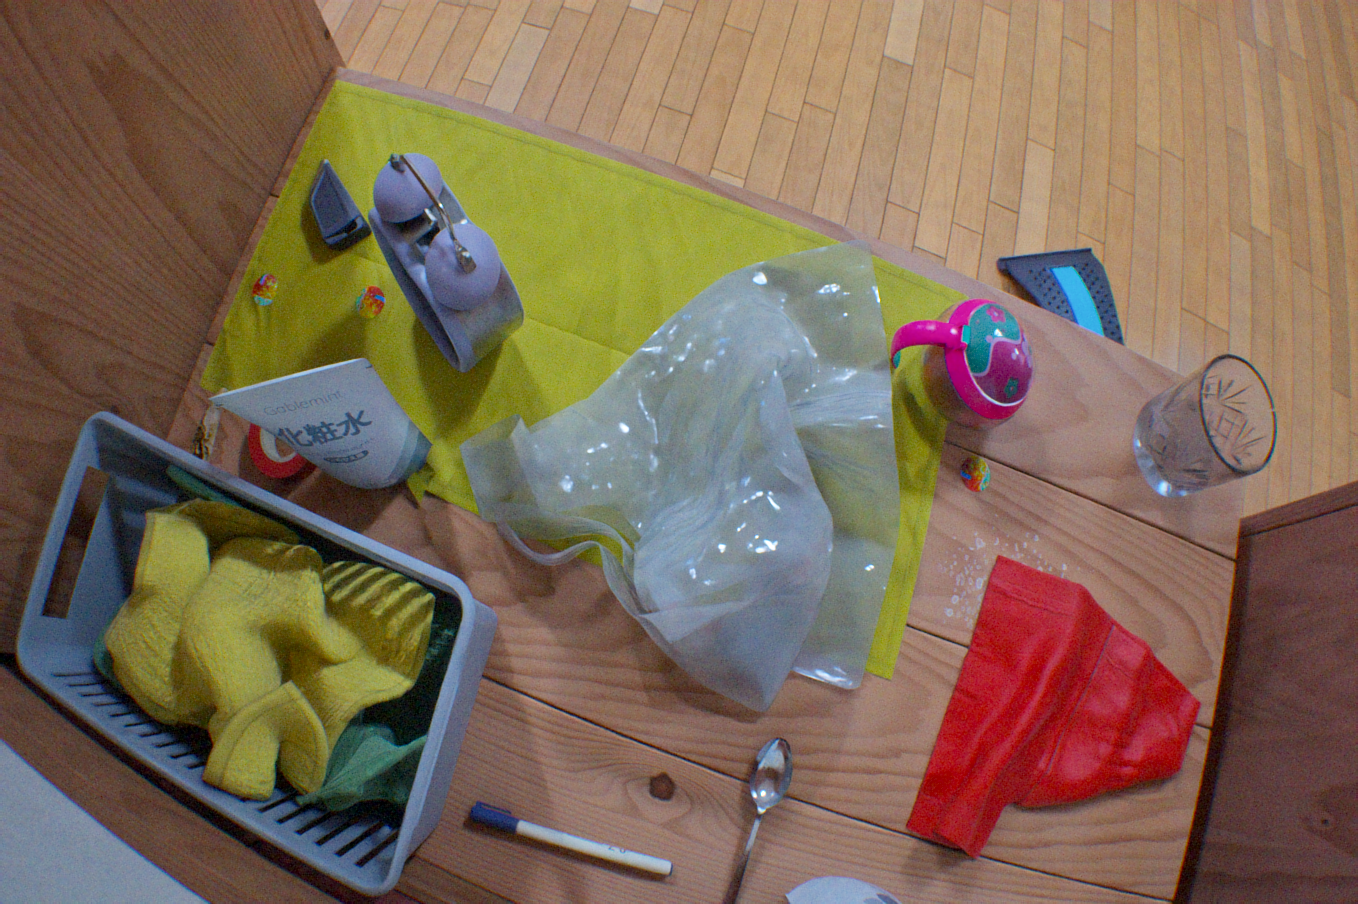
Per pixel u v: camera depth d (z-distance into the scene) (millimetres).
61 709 425
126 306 484
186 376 577
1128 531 544
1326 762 432
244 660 403
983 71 1614
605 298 589
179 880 332
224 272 592
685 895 486
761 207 609
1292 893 416
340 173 619
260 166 597
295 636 431
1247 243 1517
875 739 511
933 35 1637
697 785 505
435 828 490
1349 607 457
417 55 1623
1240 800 519
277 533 483
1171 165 1564
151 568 413
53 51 351
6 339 378
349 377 406
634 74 1602
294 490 555
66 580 478
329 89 643
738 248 599
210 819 409
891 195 1530
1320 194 1561
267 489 555
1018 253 1500
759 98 1586
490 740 513
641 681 523
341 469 487
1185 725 498
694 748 511
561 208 609
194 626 393
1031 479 555
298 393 406
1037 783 489
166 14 433
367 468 496
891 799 500
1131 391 572
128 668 413
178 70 464
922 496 552
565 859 493
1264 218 1536
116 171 437
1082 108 1596
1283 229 1530
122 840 337
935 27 1643
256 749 400
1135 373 575
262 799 408
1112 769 486
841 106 1583
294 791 450
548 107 1582
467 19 1646
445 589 464
